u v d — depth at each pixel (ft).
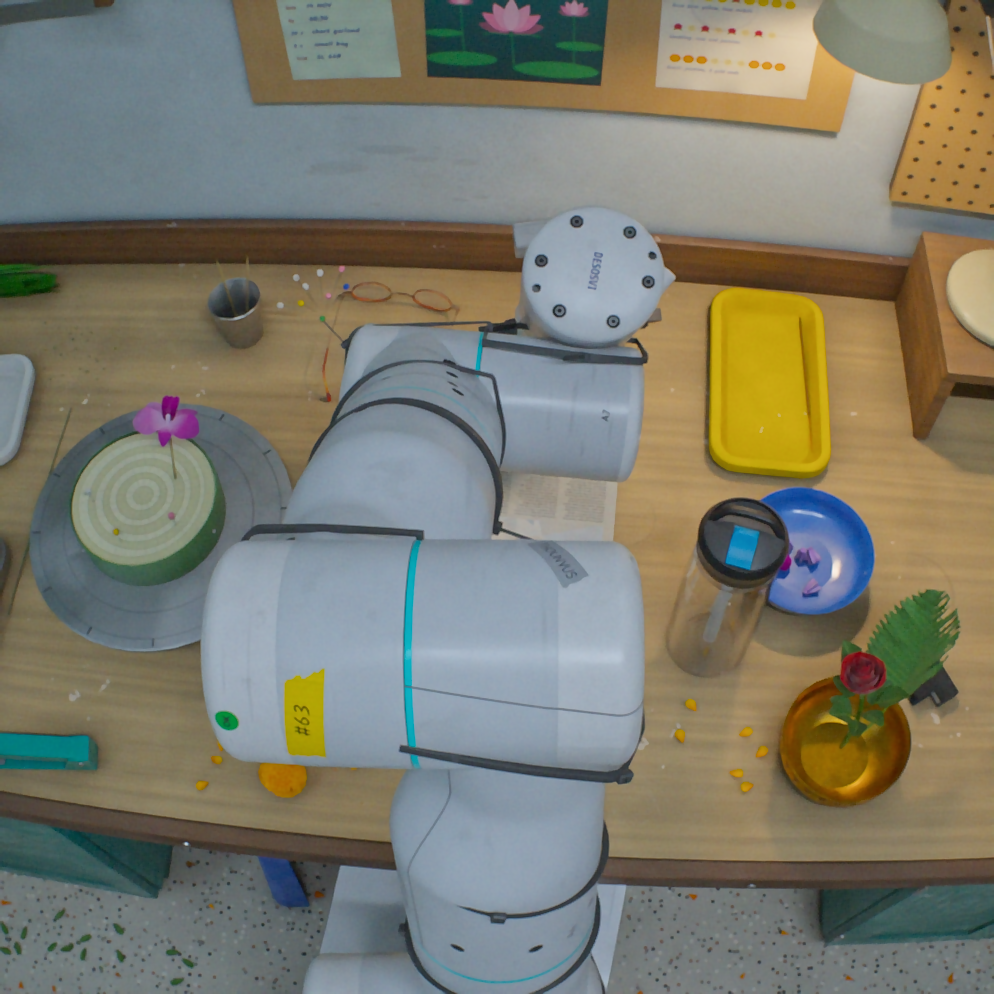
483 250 4.378
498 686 1.526
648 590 3.847
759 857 3.415
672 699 3.666
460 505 1.913
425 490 1.881
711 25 3.365
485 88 3.682
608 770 1.665
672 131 3.834
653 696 3.671
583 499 4.004
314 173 4.121
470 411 2.240
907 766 3.544
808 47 3.396
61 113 3.841
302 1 3.369
